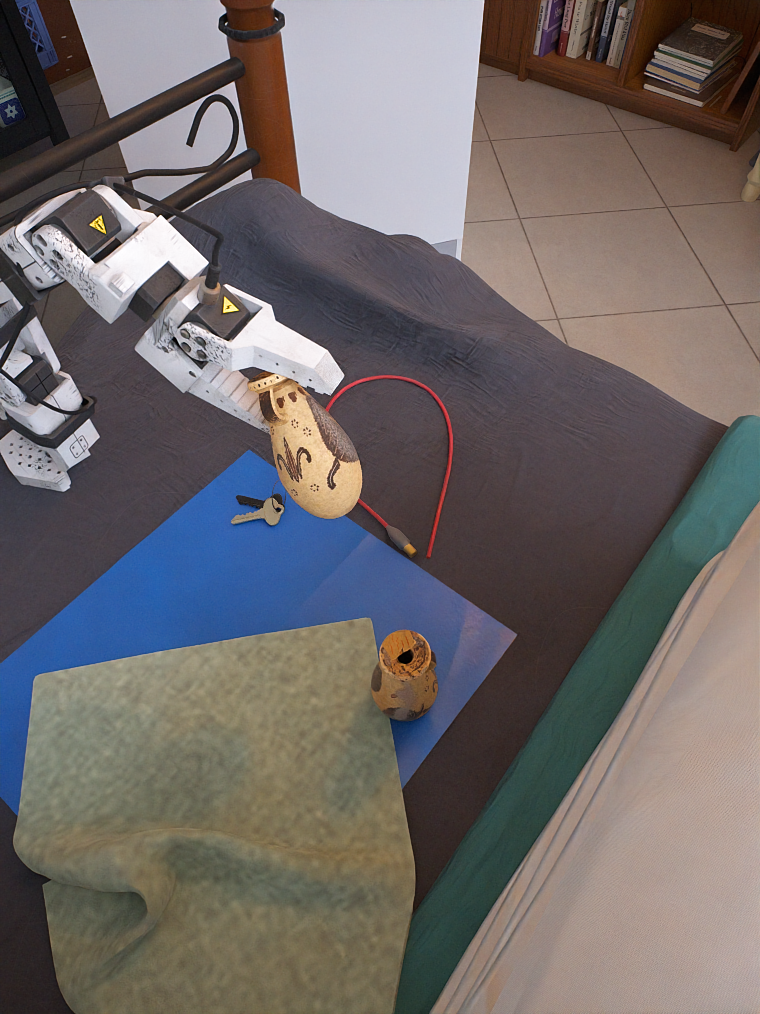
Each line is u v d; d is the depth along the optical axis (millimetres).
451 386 712
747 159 2152
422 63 1261
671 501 632
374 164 1392
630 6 2200
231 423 696
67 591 589
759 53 1998
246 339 364
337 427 400
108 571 599
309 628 561
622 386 709
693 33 2243
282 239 750
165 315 375
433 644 555
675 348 1673
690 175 2106
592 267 1858
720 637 253
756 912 174
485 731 515
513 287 1816
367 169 1396
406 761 503
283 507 626
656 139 2230
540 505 632
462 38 1247
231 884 453
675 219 1977
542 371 701
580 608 572
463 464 660
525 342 703
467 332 697
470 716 522
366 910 445
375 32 1195
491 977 284
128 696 531
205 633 563
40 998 426
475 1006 274
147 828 471
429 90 1305
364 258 772
